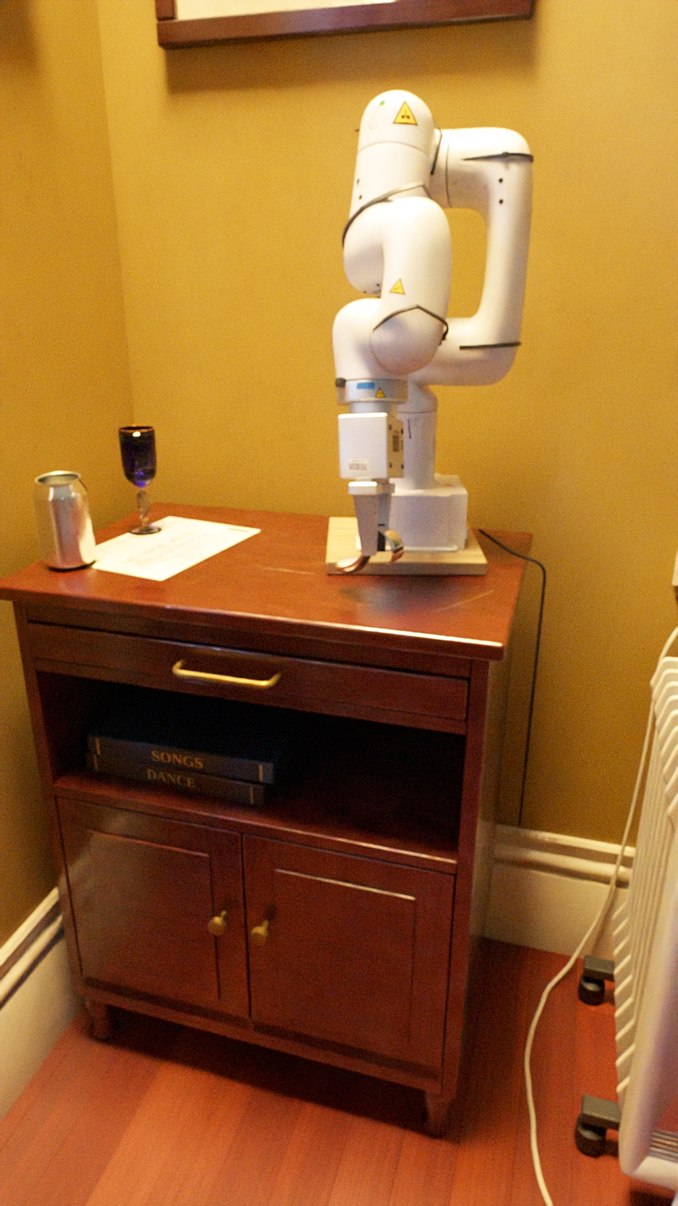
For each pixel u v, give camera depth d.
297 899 1.036
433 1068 1.078
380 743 1.193
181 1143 1.132
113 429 1.283
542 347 1.119
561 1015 1.329
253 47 1.091
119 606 0.941
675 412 1.099
